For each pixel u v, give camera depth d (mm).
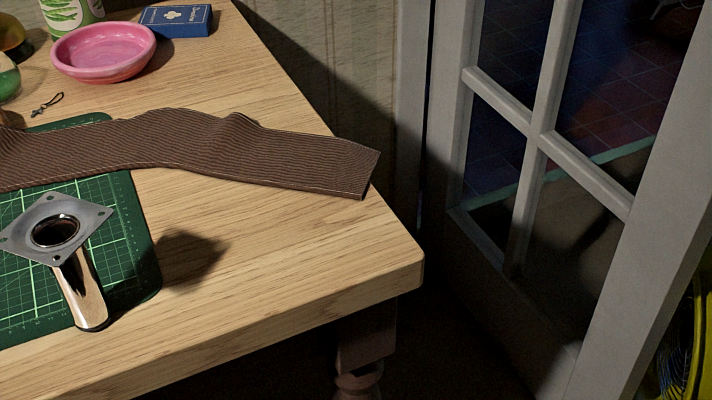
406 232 589
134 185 643
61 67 761
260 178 641
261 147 679
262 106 744
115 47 834
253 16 1051
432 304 1480
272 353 618
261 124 717
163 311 526
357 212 609
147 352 496
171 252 574
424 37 1208
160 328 513
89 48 833
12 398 469
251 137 688
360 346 639
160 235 591
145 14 879
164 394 584
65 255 432
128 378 494
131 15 920
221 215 609
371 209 612
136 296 535
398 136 1332
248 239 585
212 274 554
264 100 753
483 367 1354
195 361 516
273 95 761
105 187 638
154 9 890
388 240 581
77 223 460
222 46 850
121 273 554
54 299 534
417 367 1356
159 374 506
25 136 690
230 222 602
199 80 788
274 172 648
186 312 524
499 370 1348
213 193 633
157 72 803
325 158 663
